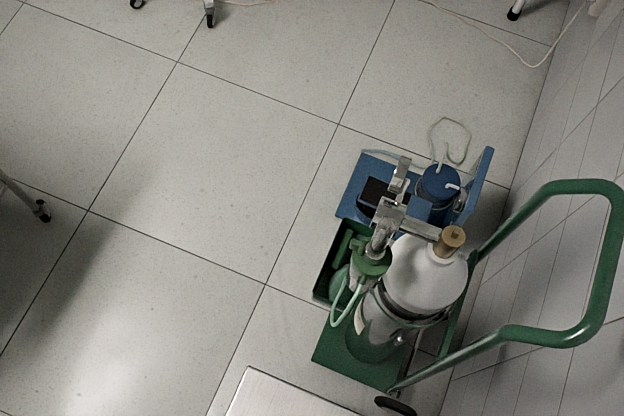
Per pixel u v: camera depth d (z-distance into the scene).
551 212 1.389
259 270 1.818
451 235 0.846
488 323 1.550
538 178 1.638
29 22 2.113
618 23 1.470
